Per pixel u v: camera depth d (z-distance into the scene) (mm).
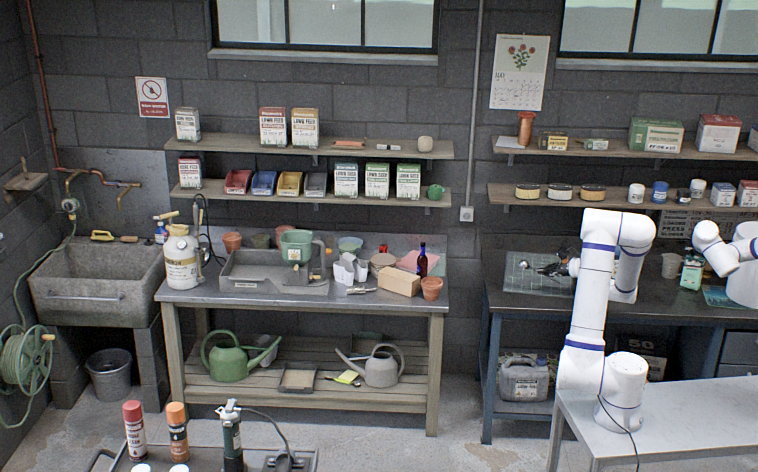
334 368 4534
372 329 4821
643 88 4102
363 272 4154
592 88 4114
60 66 4205
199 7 4034
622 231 3201
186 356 4975
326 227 4537
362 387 4376
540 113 4184
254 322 4840
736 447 3187
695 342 4391
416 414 4552
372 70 4129
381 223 4514
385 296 4068
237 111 4262
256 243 4420
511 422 4505
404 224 4510
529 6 3957
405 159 4335
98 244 4530
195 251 4027
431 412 4298
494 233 4480
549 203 4135
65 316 4255
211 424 4442
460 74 4116
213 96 4233
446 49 4068
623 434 3227
